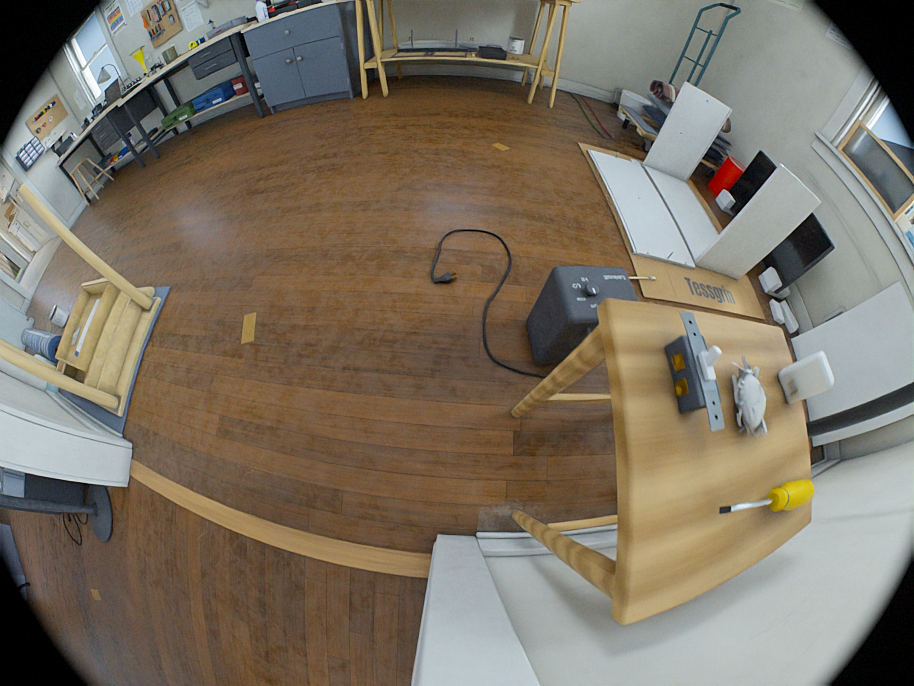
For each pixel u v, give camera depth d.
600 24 1.000
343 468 0.577
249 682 0.294
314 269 0.779
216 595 0.402
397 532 0.530
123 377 0.576
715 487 0.166
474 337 0.710
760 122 0.746
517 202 0.921
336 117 1.231
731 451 0.178
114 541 0.370
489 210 0.895
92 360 0.503
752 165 0.814
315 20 0.788
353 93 1.347
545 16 1.046
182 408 0.592
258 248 0.815
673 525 0.157
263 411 0.612
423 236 0.836
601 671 0.112
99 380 0.486
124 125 0.873
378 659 0.396
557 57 1.045
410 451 0.600
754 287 0.879
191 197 0.982
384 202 0.898
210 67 0.824
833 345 0.546
